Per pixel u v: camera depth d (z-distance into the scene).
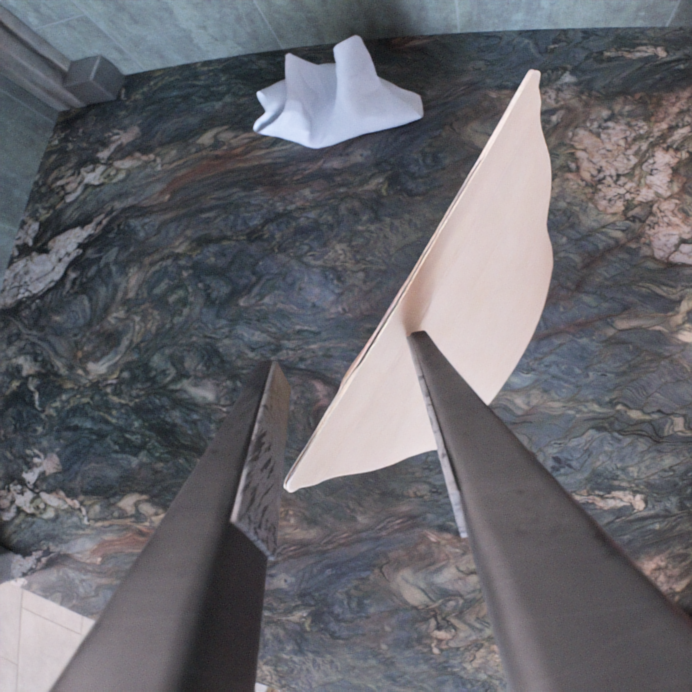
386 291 0.293
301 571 0.281
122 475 0.330
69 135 0.406
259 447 0.081
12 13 0.311
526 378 0.262
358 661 0.262
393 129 0.308
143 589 0.054
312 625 0.274
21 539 0.353
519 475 0.057
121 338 0.347
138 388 0.336
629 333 0.248
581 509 0.050
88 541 0.332
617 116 0.265
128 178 0.371
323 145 0.317
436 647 0.251
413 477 0.271
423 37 0.313
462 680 0.243
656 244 0.250
